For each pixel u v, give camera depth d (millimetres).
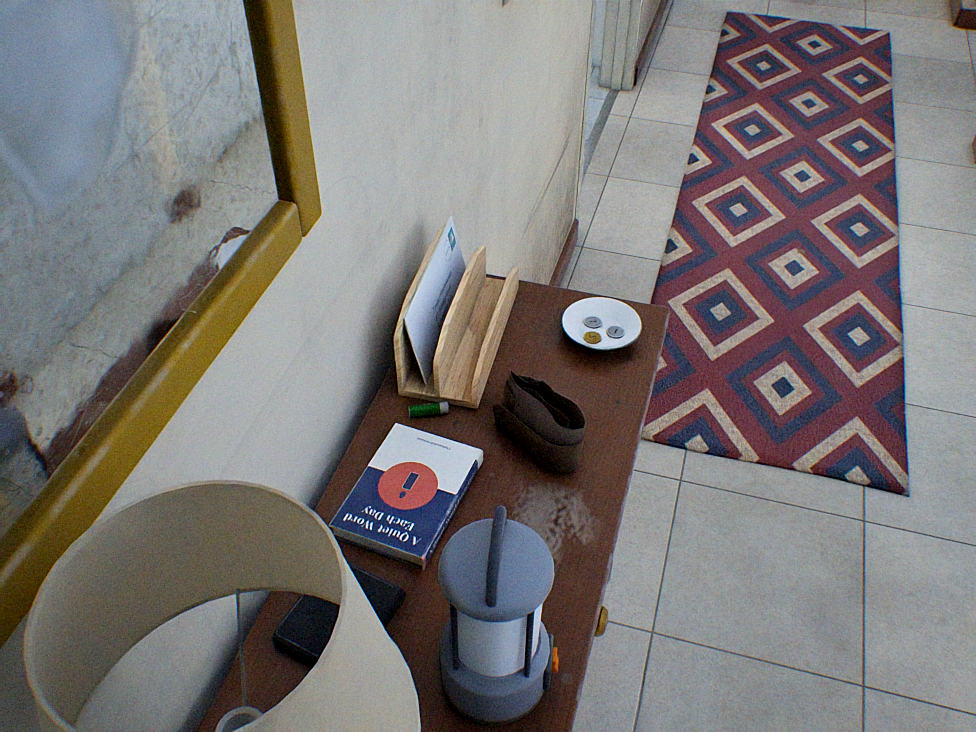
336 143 973
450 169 1397
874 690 1759
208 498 601
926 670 1789
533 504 1077
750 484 2115
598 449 1140
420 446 1112
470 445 1143
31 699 655
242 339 856
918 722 1714
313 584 707
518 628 793
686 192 2960
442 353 1157
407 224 1252
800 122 3286
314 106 905
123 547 599
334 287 1046
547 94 1989
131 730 801
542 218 2225
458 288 1220
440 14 1212
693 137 3219
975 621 1867
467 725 888
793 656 1808
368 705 554
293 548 656
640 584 1922
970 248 2769
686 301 2570
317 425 1080
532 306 1334
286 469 1017
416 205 1273
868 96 3428
